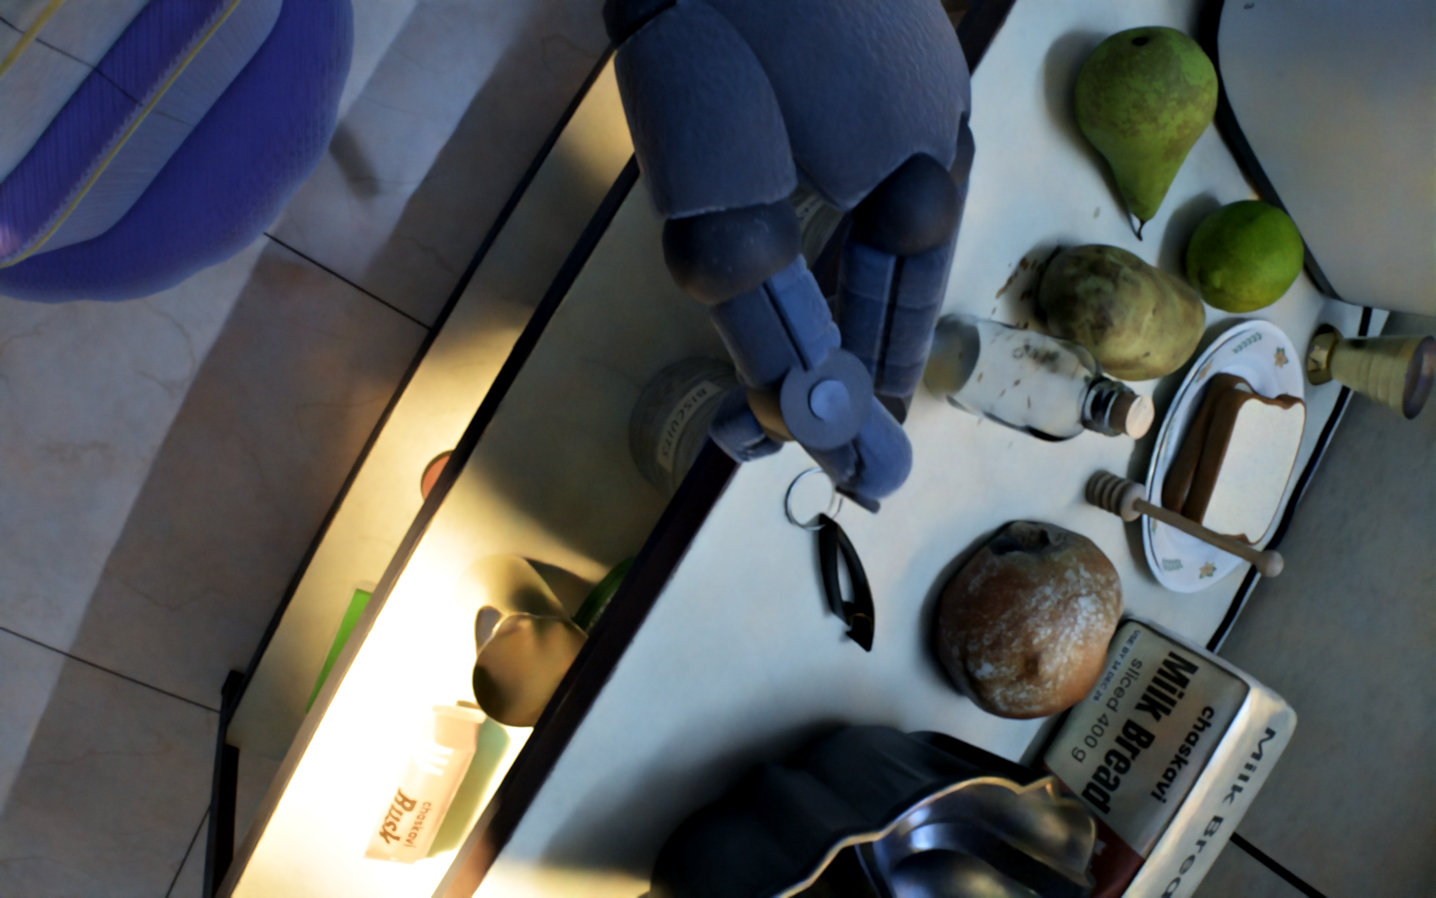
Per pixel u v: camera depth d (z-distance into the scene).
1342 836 0.441
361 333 1.016
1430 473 0.493
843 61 0.122
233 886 0.645
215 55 0.586
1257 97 0.363
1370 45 0.301
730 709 0.362
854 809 0.312
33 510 0.889
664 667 0.341
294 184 0.830
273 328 0.967
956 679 0.406
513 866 0.336
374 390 1.042
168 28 0.481
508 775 0.377
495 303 0.952
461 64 0.978
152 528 0.960
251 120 0.745
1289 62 0.337
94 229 0.646
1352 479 0.536
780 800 0.325
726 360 0.714
